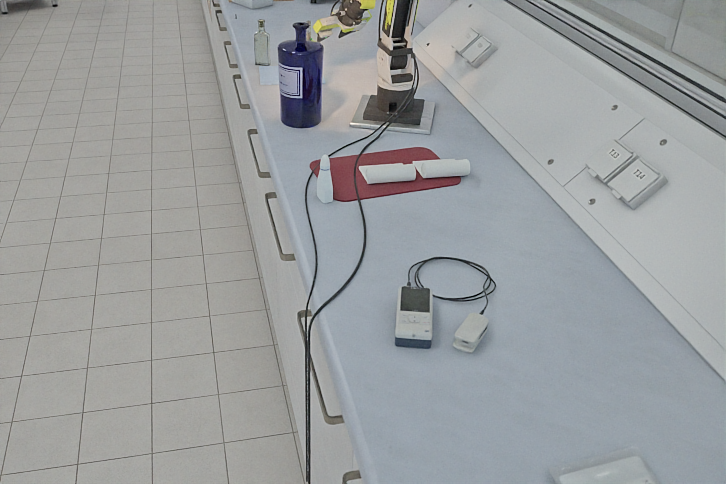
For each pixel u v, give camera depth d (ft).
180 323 8.208
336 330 3.619
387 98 5.819
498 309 3.822
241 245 9.654
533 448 3.009
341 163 5.207
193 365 7.624
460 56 6.812
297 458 6.621
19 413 6.927
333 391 4.175
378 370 3.381
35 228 9.803
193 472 6.431
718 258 3.789
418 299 3.703
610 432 3.102
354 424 3.098
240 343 7.959
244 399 7.233
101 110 13.412
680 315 3.750
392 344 3.545
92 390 7.241
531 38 6.205
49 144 12.079
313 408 5.082
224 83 11.927
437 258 4.163
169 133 12.640
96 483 6.276
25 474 6.316
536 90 5.713
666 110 4.742
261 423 6.969
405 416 3.138
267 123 5.803
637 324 3.758
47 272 8.940
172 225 10.017
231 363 7.677
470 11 7.205
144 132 12.637
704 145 4.294
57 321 8.140
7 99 13.715
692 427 3.142
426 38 7.490
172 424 6.906
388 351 3.499
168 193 10.791
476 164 5.315
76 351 7.726
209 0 10.649
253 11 8.701
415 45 7.573
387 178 4.919
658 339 3.658
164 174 11.309
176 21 18.657
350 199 4.755
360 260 4.133
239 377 7.500
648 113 4.759
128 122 12.982
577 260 4.261
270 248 6.974
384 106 5.868
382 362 3.430
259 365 7.669
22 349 7.712
